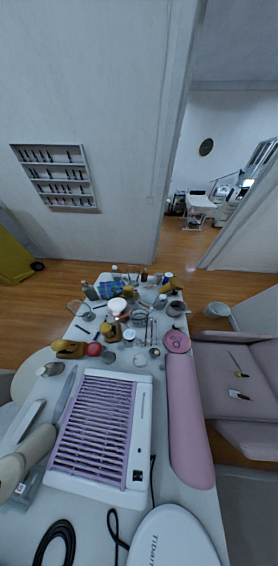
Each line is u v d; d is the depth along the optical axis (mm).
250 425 505
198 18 614
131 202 1298
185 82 726
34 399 370
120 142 939
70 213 1464
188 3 553
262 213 1231
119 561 219
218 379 640
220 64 2072
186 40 617
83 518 245
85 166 1045
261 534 415
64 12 593
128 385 365
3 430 600
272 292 952
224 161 3430
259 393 599
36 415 340
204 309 1461
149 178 1111
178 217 4476
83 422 311
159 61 671
